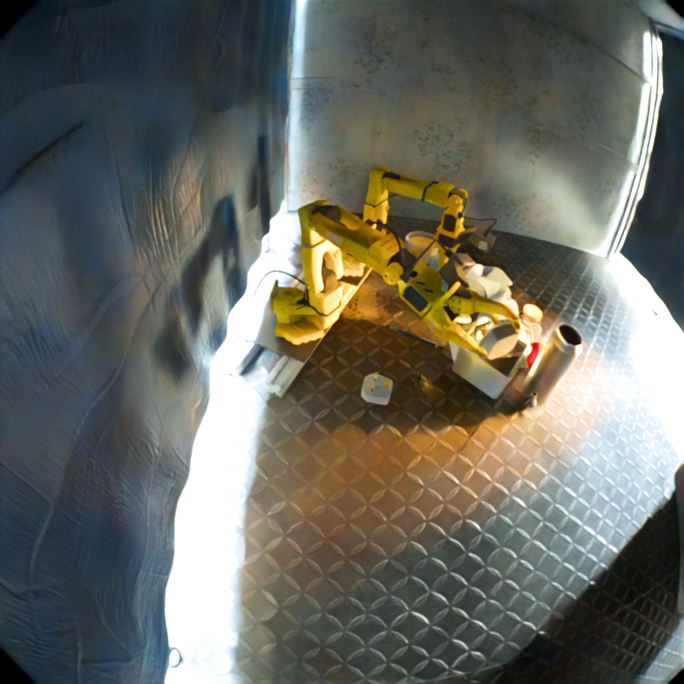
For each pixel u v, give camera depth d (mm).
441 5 564
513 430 578
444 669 282
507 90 758
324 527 451
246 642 306
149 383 330
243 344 647
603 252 1140
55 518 139
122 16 106
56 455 160
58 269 161
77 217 174
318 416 584
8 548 78
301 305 630
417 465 529
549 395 584
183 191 356
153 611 240
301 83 782
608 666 190
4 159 79
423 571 405
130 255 265
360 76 779
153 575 264
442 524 458
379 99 834
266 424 566
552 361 535
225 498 466
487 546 428
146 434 307
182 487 384
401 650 313
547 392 576
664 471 477
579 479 498
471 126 873
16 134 79
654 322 870
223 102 388
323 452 538
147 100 217
